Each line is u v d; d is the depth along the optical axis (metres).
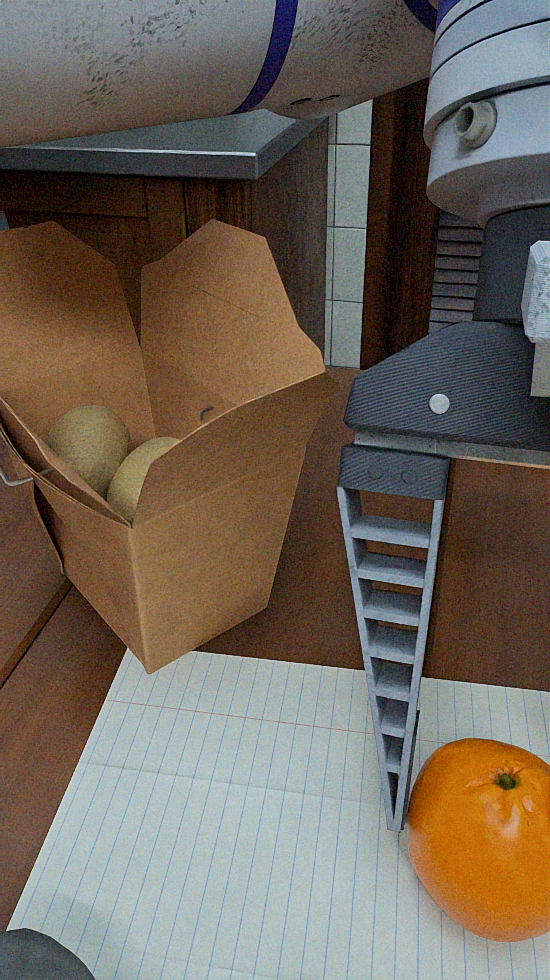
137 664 0.336
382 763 0.239
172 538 0.278
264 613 0.361
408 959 0.235
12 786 0.289
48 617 0.367
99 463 0.323
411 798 0.250
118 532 0.264
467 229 1.606
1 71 0.206
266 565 0.337
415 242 1.632
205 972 0.234
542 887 0.215
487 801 0.223
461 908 0.223
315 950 0.238
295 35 0.248
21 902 0.253
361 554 0.242
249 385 0.318
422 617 0.228
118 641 0.349
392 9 0.250
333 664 0.334
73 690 0.326
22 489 0.452
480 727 0.304
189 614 0.321
